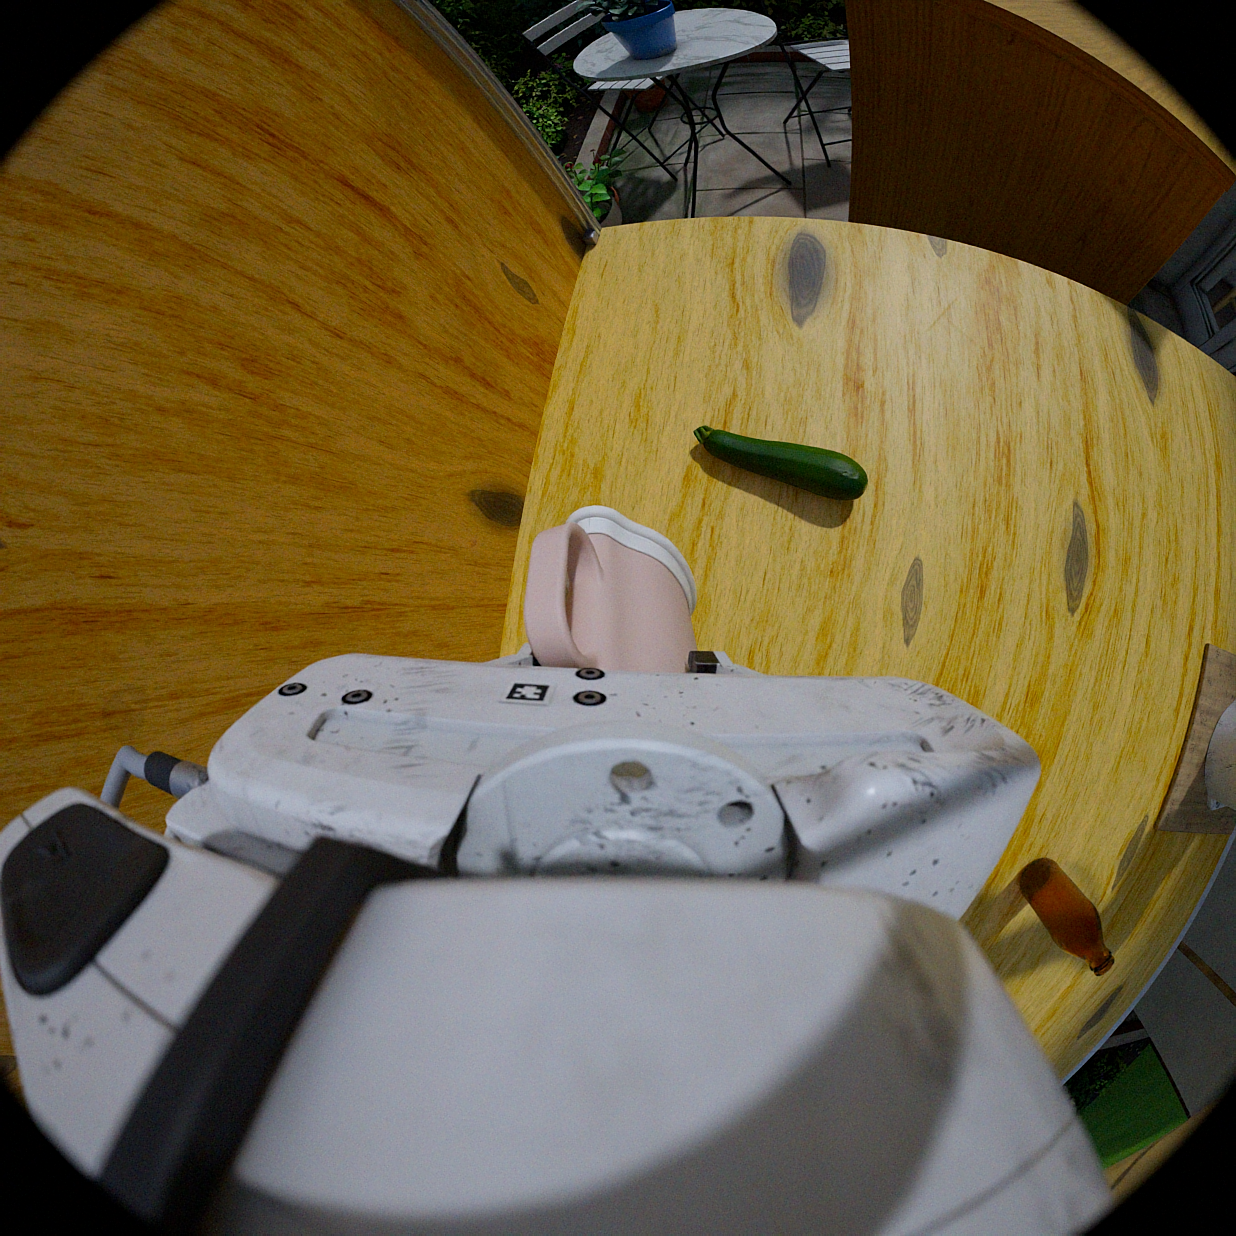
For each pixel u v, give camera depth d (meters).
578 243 0.514
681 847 0.064
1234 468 0.169
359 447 0.324
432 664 0.119
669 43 0.442
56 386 0.083
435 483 0.423
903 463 0.405
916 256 0.363
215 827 0.059
